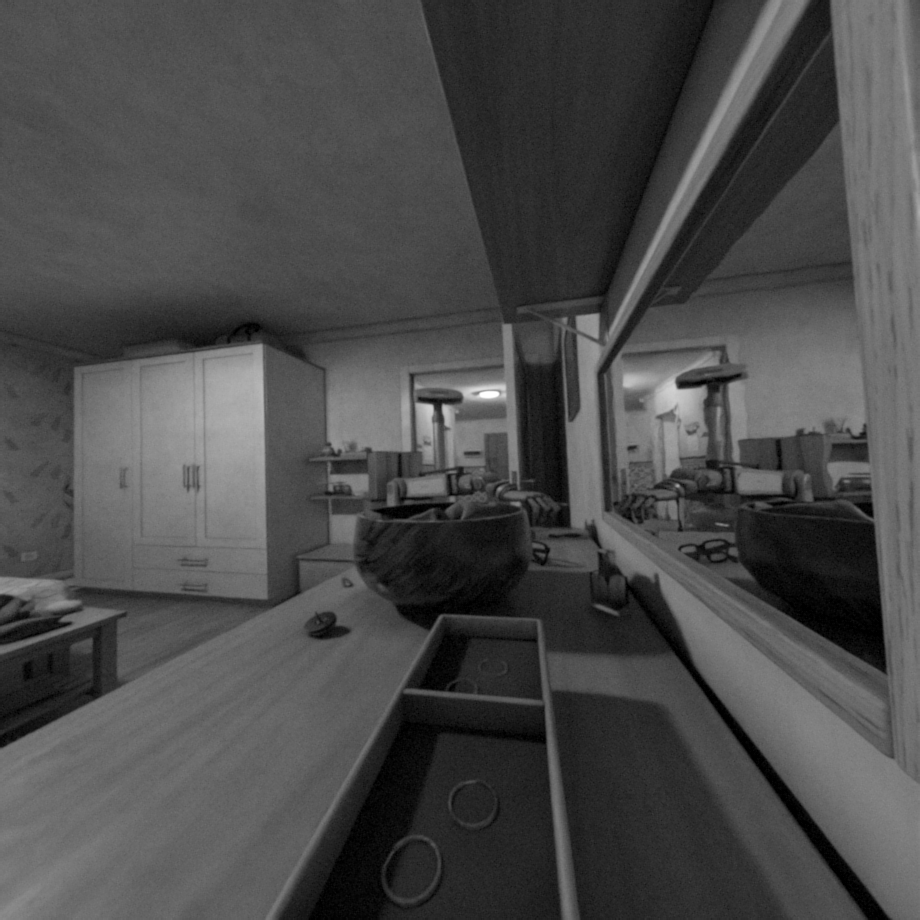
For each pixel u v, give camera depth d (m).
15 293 1.984
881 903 0.129
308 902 0.098
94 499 2.346
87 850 0.147
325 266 1.795
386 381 2.540
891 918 0.125
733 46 0.193
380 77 0.944
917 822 0.115
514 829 0.120
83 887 0.134
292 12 0.807
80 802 0.169
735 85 0.193
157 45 0.863
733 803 0.161
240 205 1.378
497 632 0.259
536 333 2.305
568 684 0.253
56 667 1.312
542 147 0.301
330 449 2.455
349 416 2.600
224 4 0.791
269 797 0.170
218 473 2.121
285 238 1.576
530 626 0.255
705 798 0.164
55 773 0.186
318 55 0.891
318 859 0.103
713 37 0.213
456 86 0.252
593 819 0.155
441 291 2.071
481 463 7.236
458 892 0.103
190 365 2.182
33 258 1.676
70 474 2.843
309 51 0.882
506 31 0.221
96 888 0.133
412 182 1.288
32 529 2.617
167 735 0.212
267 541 2.030
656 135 0.293
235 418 2.104
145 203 1.357
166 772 0.185
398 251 1.688
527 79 0.249
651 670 0.268
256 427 2.058
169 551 2.180
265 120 1.051
